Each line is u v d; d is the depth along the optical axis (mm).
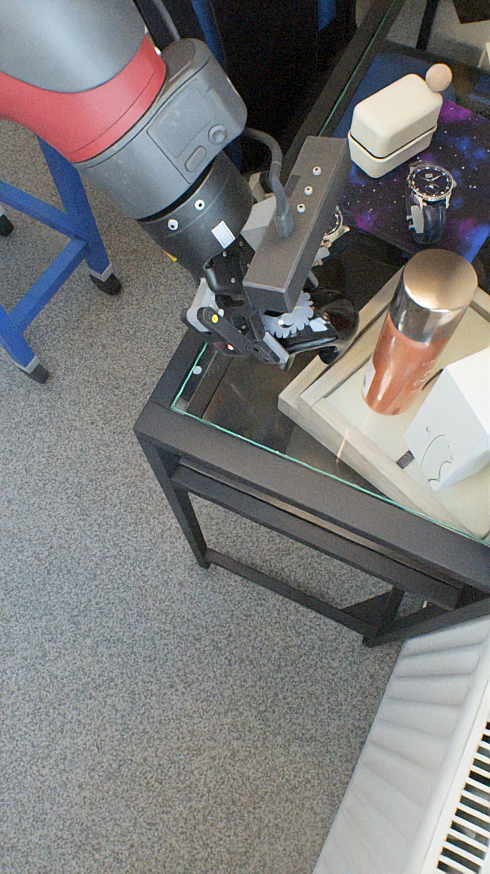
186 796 1135
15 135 1683
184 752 1160
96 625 1244
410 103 610
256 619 1236
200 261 446
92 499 1331
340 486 549
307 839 1103
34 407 1408
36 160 1649
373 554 655
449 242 630
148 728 1177
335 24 1078
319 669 1200
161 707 1188
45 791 1146
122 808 1132
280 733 1165
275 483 552
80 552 1294
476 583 522
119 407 1400
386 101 612
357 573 1258
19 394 1420
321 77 1102
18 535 1311
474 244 628
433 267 417
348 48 727
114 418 1392
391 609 1087
